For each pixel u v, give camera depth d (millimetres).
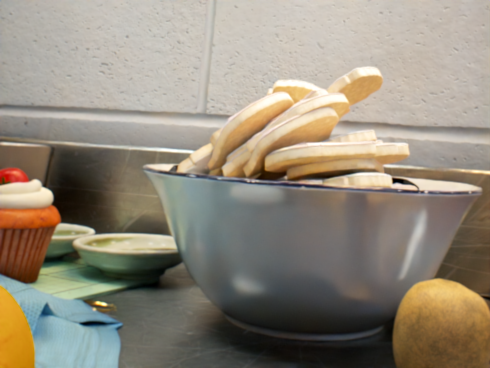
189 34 707
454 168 584
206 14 706
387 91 621
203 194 353
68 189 666
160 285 487
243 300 362
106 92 723
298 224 339
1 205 440
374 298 358
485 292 519
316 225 338
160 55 712
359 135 446
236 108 667
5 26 793
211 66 688
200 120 677
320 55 652
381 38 635
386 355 353
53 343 327
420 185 503
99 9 754
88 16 756
